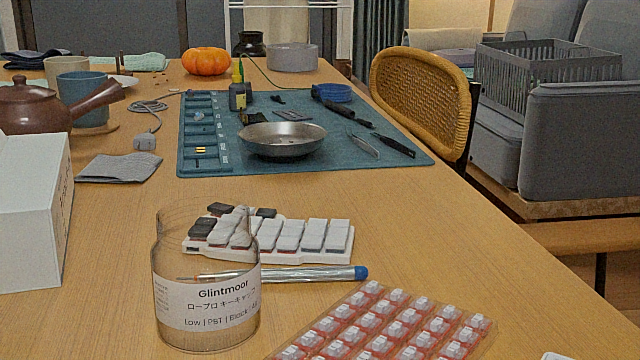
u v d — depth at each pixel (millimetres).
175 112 1002
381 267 516
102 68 1253
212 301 387
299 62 1340
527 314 451
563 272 511
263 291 478
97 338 420
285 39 3271
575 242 811
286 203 645
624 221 876
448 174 733
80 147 821
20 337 421
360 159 775
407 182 707
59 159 570
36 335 423
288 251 528
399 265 519
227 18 3092
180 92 1131
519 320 444
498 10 3820
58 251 483
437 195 670
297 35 3267
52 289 479
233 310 395
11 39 3414
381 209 632
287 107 1029
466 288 485
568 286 490
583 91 2019
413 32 3248
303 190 680
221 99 1081
